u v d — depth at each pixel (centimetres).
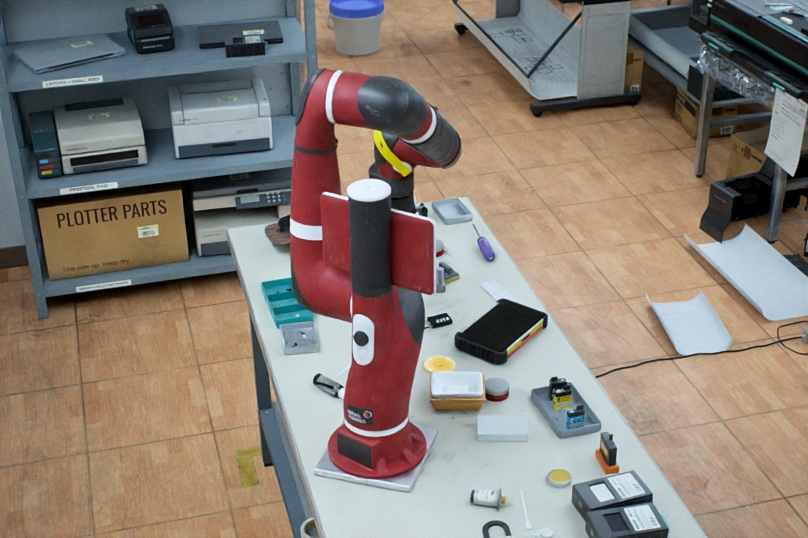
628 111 639.3
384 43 731.7
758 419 414.0
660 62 637.6
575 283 491.7
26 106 479.9
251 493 385.2
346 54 716.0
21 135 480.0
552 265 504.2
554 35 694.9
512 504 256.1
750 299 468.8
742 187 529.1
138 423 416.9
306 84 249.2
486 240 348.0
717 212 520.0
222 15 482.9
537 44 702.4
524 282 333.0
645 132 616.3
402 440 263.6
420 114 247.1
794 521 370.8
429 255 241.9
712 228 520.6
